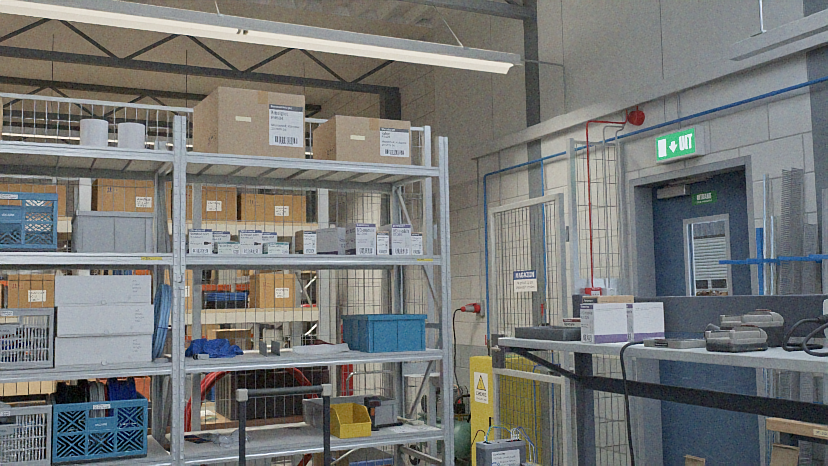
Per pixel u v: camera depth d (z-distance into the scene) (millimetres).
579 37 5685
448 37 7484
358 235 3752
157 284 3882
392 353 3737
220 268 4000
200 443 3567
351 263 3687
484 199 6735
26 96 3745
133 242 3312
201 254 3400
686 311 2016
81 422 3266
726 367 4625
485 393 6007
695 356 1624
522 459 2158
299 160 3621
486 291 6673
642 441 5025
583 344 1952
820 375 3905
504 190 6545
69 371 3147
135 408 3261
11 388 5262
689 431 4873
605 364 5357
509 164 6484
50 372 3118
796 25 3445
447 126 7466
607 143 5192
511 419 5893
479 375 6092
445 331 3862
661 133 4925
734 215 4595
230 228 5903
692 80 4624
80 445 3163
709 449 4728
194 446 3496
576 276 4988
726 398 1875
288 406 4444
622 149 5228
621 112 5264
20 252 3106
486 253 6696
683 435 4917
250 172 3976
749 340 1589
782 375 3901
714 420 4698
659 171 4934
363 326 3778
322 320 6141
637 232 5126
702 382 4787
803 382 3771
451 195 7368
